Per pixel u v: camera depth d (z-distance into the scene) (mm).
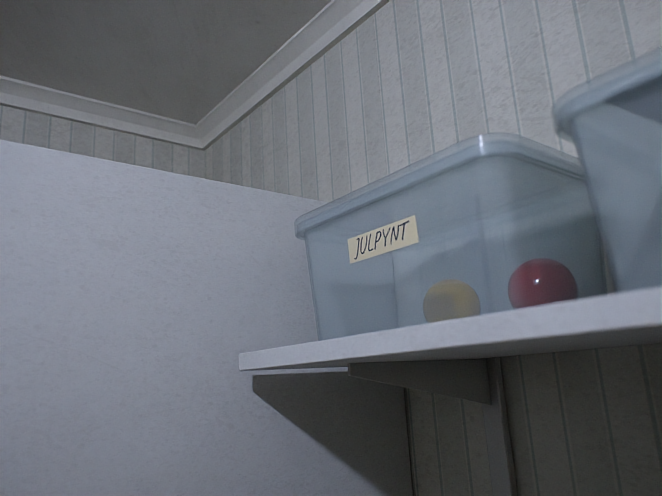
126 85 1133
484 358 640
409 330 391
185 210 609
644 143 538
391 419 723
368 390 710
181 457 545
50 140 1143
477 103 705
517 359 622
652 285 518
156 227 584
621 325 277
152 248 576
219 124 1270
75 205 538
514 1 677
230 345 605
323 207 734
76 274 524
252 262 647
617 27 571
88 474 492
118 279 547
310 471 631
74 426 493
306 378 656
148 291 563
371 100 873
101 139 1210
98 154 1198
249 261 644
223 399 586
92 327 522
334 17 935
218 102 1221
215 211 632
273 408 620
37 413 478
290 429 627
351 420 683
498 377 627
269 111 1128
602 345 469
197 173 1338
